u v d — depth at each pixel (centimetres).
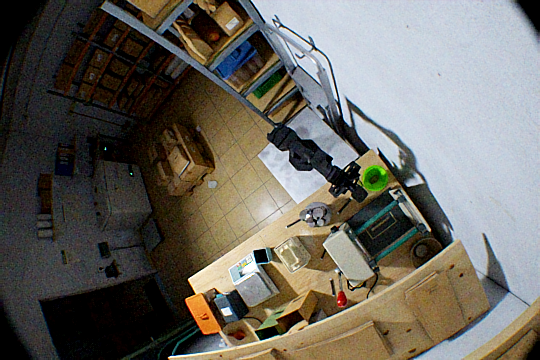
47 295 115.8
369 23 28.5
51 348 80.8
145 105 285.6
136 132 343.5
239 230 224.9
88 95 192.2
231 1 96.9
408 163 66.1
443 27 15.2
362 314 44.8
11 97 97.6
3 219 97.6
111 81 207.4
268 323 90.7
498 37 8.8
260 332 88.5
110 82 207.2
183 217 264.3
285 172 126.4
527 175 14.5
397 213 83.4
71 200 216.1
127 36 185.6
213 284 126.5
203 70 93.8
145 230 288.5
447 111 27.4
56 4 79.4
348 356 42.2
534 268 16.1
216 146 246.4
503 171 19.9
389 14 22.0
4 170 114.6
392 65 33.7
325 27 44.5
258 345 56.5
